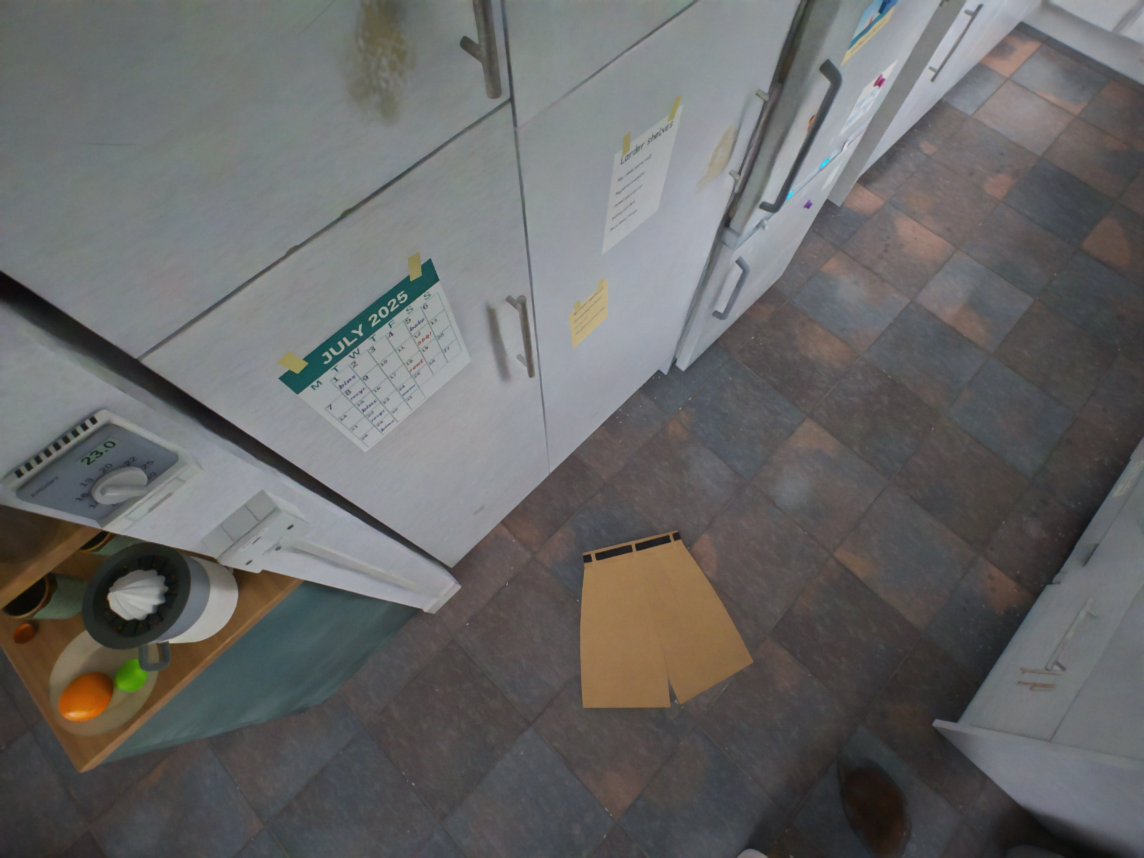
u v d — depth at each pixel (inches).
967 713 66.65
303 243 19.89
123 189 14.45
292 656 48.21
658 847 62.28
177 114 14.21
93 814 63.07
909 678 68.63
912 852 62.27
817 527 75.26
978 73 106.73
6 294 15.78
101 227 14.67
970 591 72.39
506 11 19.41
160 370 18.92
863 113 55.92
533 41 21.17
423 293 26.64
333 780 64.40
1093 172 98.02
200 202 16.12
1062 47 109.49
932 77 74.08
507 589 72.13
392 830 62.70
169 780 64.30
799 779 64.72
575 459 78.49
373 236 21.90
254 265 18.84
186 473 20.43
